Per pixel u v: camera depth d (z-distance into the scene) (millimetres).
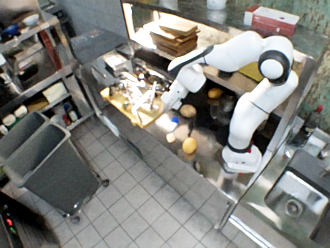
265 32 832
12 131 1476
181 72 884
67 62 1944
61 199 1528
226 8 1044
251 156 1058
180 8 1084
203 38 1468
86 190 1776
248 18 863
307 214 1120
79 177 1626
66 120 2261
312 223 1077
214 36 1382
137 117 1407
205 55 769
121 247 1635
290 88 668
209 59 769
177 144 1257
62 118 2404
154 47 1438
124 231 1728
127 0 1309
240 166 1107
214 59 757
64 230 1753
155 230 1716
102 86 1708
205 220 1733
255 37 646
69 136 1367
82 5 2601
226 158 1134
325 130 1126
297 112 1163
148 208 1856
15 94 1704
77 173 1589
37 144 1432
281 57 571
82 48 2233
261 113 793
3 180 2154
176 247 1605
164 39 1341
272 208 1185
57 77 1879
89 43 2295
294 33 820
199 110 1422
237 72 1168
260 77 1104
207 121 1352
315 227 1051
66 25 3619
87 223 1793
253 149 1076
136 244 1648
